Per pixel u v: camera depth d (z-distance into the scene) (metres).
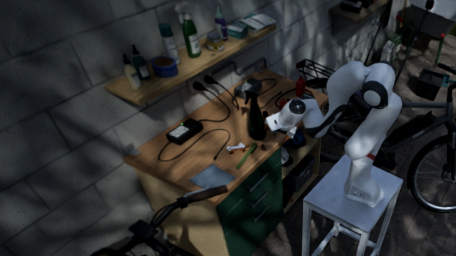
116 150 1.686
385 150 2.914
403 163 3.426
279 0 2.308
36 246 1.531
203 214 1.858
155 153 1.785
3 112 1.221
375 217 1.855
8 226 1.393
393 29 4.708
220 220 1.846
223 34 1.866
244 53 2.219
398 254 2.764
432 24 4.362
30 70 1.240
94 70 1.436
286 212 2.782
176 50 1.646
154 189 1.871
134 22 1.501
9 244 1.426
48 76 1.297
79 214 1.653
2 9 1.105
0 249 1.403
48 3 1.204
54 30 1.253
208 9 1.823
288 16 2.471
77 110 1.443
